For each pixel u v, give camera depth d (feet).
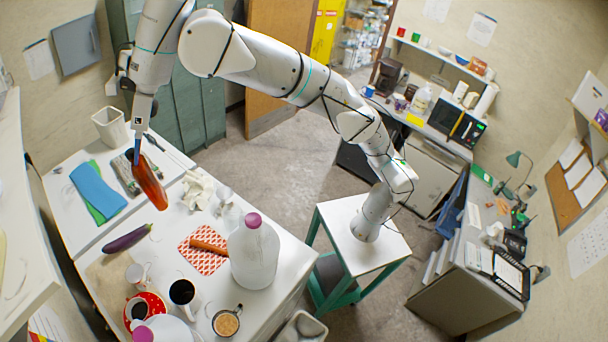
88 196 2.846
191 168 3.566
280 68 1.286
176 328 1.521
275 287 2.576
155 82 1.354
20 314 0.525
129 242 2.515
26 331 0.754
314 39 9.852
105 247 2.295
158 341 1.314
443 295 4.720
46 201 3.960
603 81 2.463
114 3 3.536
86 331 2.080
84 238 2.497
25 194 0.864
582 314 1.901
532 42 3.820
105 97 5.462
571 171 3.587
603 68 2.400
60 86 4.071
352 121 1.728
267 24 6.340
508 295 3.605
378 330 5.386
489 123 6.098
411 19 5.741
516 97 5.061
